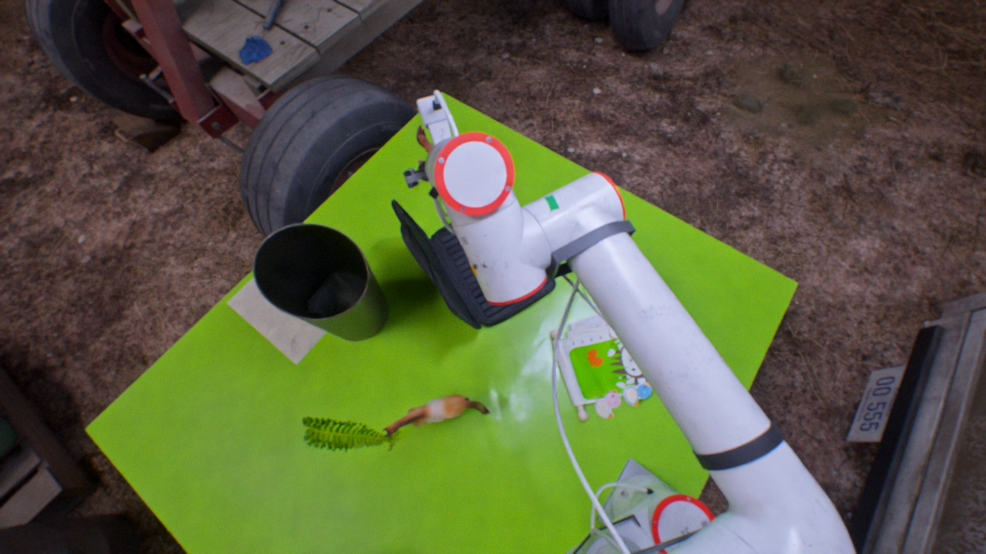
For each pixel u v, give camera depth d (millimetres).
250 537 867
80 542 1298
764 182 2064
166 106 2192
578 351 995
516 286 426
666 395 386
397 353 1024
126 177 2200
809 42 2481
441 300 1080
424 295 1087
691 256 1112
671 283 1081
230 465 927
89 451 1623
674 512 670
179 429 963
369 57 2543
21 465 1482
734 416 354
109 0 1708
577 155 2171
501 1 2736
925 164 2081
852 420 1587
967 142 2131
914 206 1979
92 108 2428
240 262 1961
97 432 966
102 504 1542
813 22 2556
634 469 886
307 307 958
